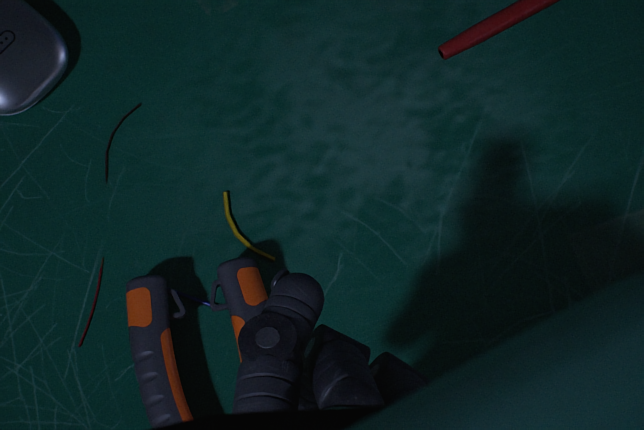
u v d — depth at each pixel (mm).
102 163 941
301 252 926
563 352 79
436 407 80
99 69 960
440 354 909
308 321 741
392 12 976
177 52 964
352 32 971
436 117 955
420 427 78
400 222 933
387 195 938
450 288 921
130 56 963
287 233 930
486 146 950
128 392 898
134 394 898
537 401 76
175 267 922
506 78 964
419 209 936
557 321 84
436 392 82
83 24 969
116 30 968
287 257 925
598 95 962
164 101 954
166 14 972
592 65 968
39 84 941
